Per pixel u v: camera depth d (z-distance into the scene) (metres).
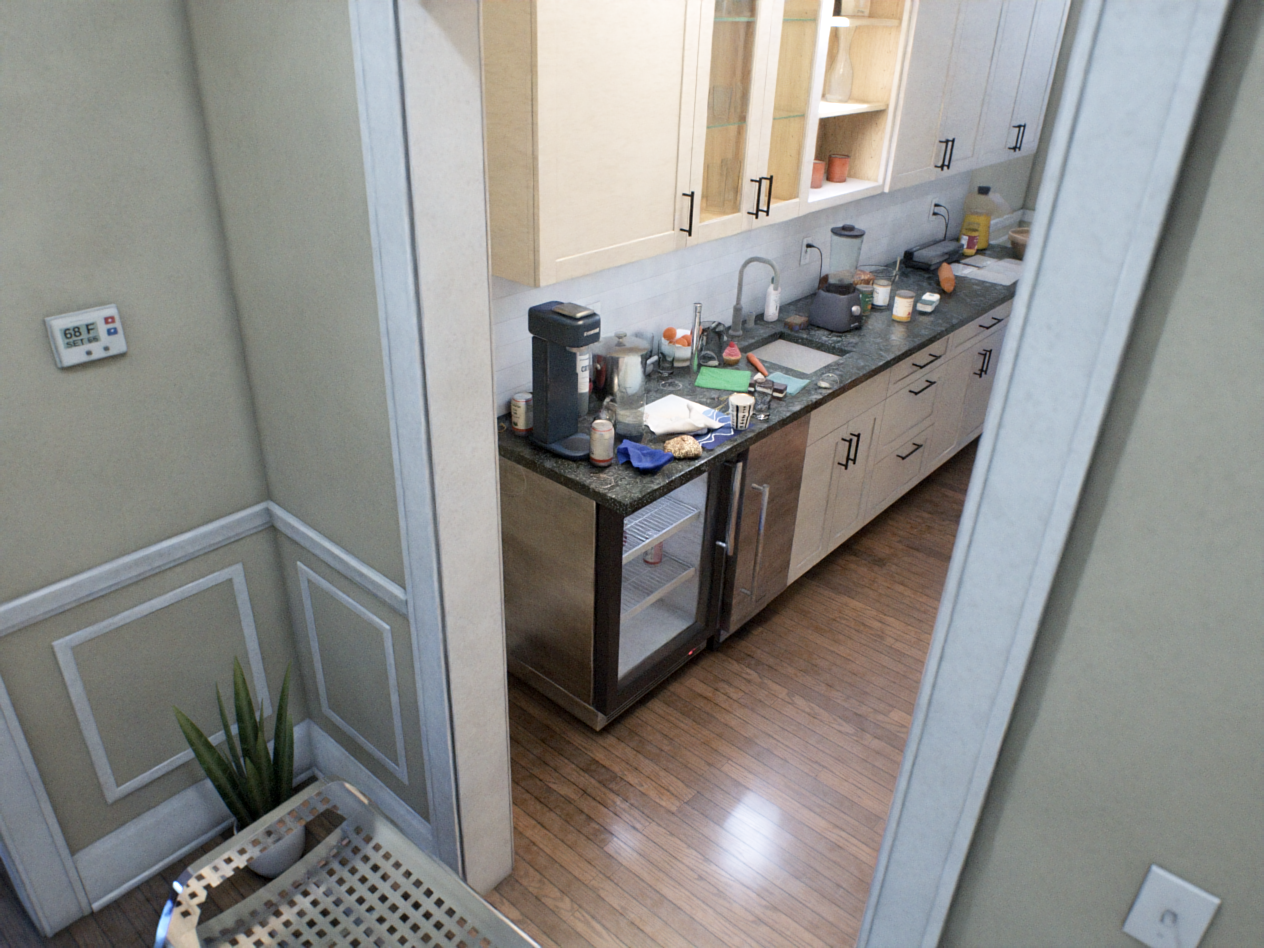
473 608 1.933
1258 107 0.722
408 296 1.551
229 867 1.779
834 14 3.466
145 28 1.721
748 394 3.032
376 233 1.550
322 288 1.769
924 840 1.202
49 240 1.719
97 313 1.806
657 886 2.398
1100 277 0.827
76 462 1.896
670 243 2.648
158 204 1.848
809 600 3.559
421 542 1.816
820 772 2.771
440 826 2.234
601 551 2.531
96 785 2.184
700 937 2.271
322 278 1.756
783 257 3.785
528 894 2.363
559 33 2.081
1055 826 1.079
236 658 2.260
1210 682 0.901
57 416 1.836
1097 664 0.975
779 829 2.576
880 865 1.266
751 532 3.037
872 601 3.567
